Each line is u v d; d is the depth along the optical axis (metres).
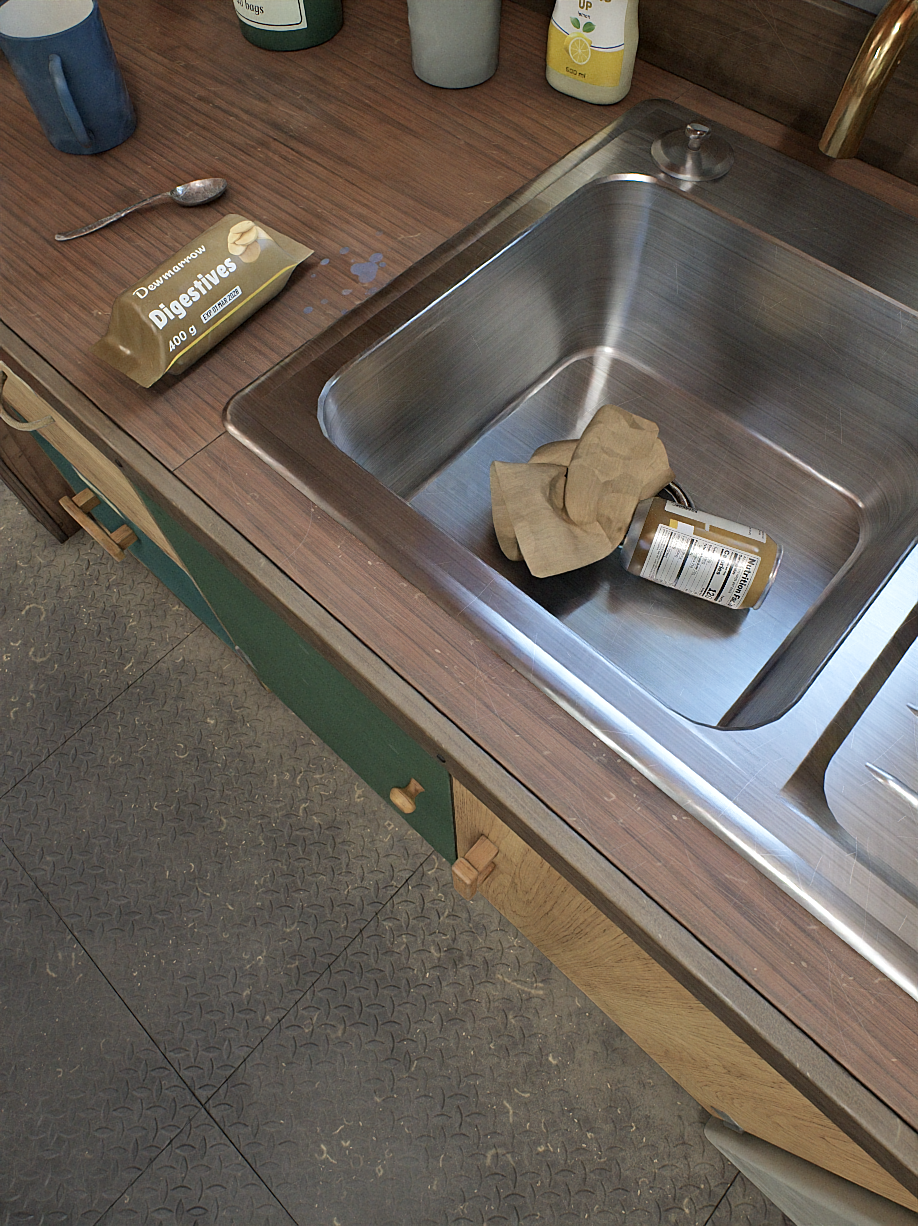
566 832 0.380
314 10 0.690
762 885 0.368
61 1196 1.035
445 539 0.458
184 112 0.669
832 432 0.651
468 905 1.205
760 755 0.395
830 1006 0.343
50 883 1.226
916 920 0.357
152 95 0.682
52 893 1.219
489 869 0.817
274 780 1.300
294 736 1.336
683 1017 0.658
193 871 1.233
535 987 1.150
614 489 0.621
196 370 0.526
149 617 1.447
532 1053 1.110
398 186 0.617
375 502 0.471
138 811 1.278
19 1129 1.071
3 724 1.351
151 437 0.499
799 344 0.620
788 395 0.658
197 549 0.793
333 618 0.438
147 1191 1.037
